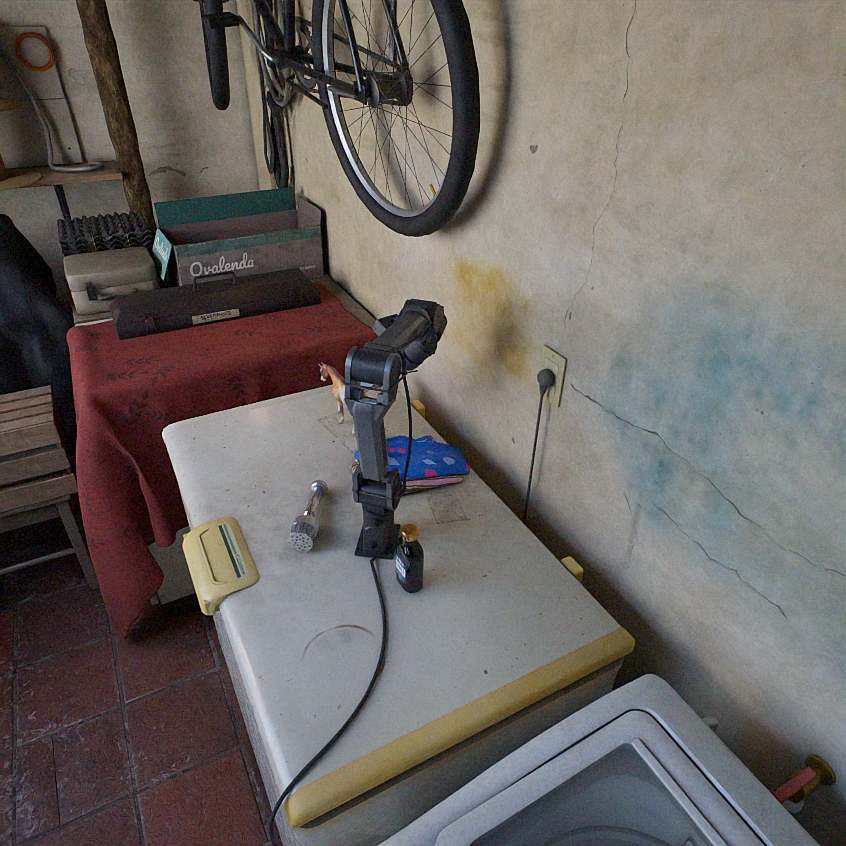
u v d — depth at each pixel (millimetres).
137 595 1951
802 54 747
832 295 786
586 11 1017
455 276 1606
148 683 2024
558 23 1077
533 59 1154
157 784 1769
